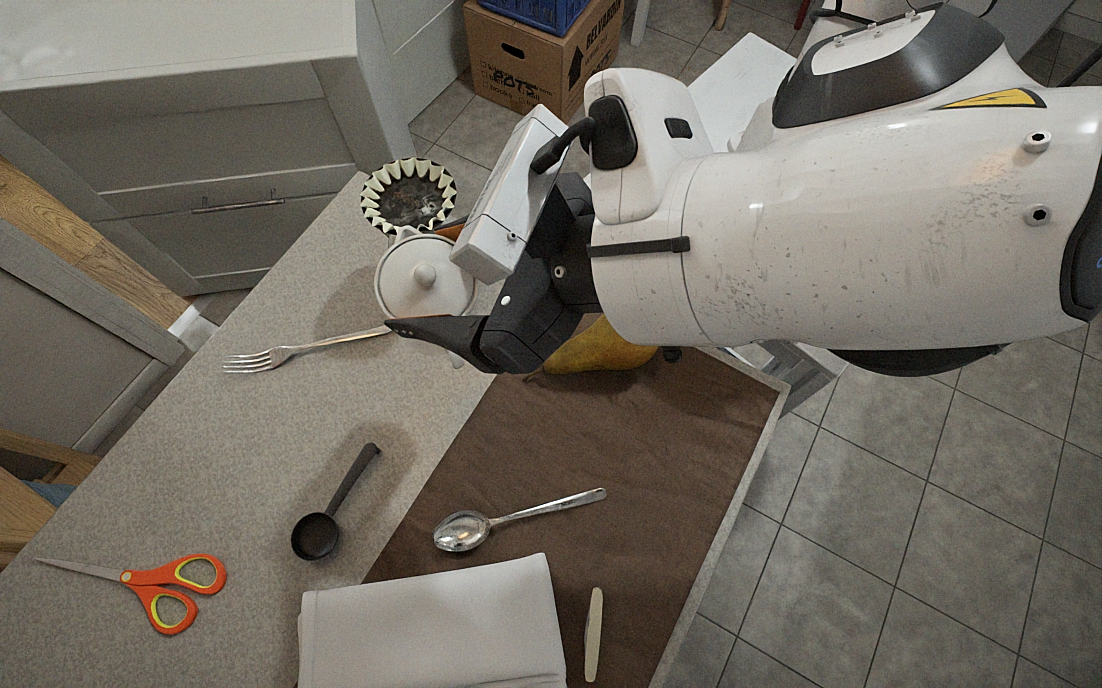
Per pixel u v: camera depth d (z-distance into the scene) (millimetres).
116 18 1103
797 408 1592
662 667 551
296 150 1270
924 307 183
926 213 173
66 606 570
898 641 1363
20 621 565
